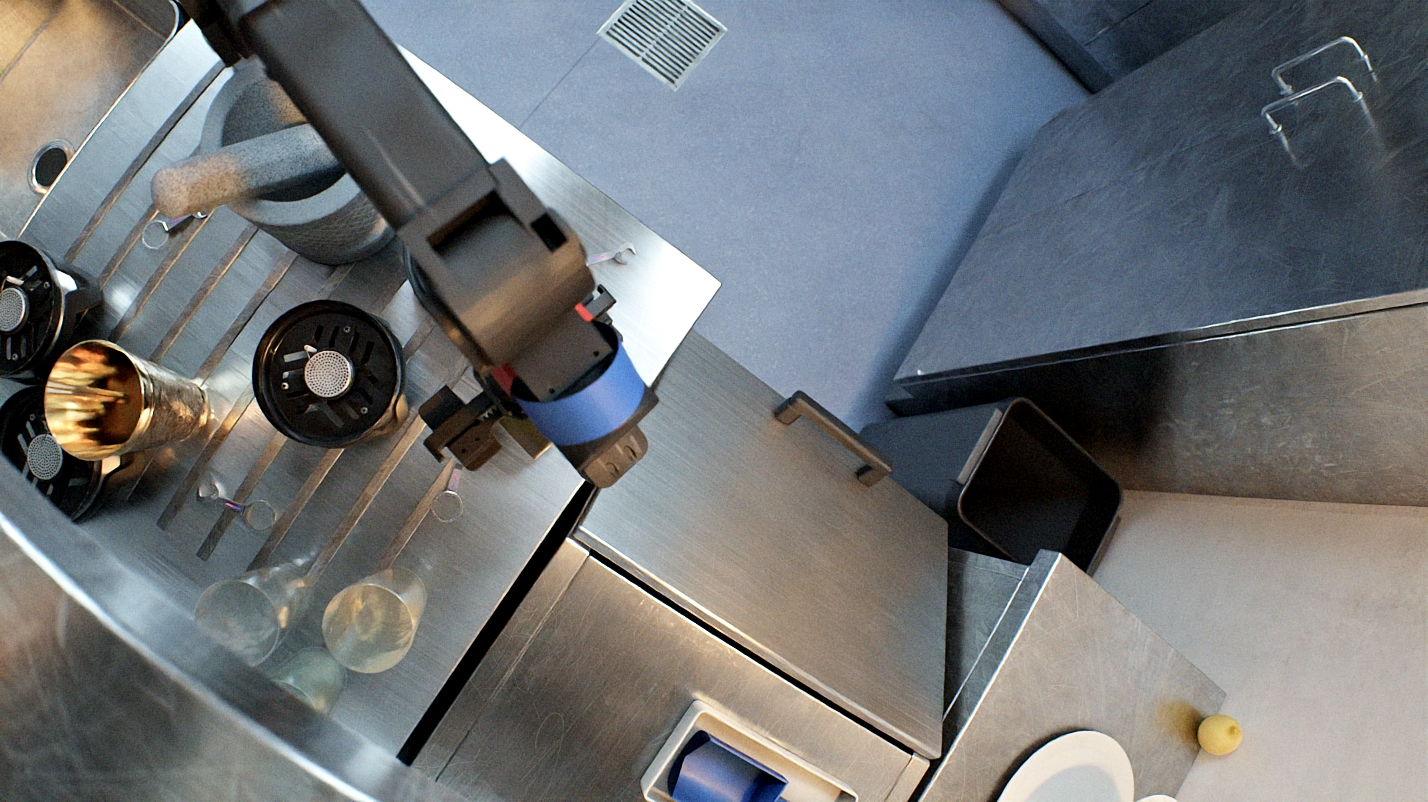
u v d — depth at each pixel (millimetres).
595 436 341
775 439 885
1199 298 826
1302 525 914
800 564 777
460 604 619
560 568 644
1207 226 889
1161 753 826
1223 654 915
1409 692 625
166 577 551
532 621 635
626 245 672
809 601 751
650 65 1647
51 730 155
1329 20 835
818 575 784
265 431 583
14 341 475
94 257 545
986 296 1412
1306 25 888
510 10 1554
